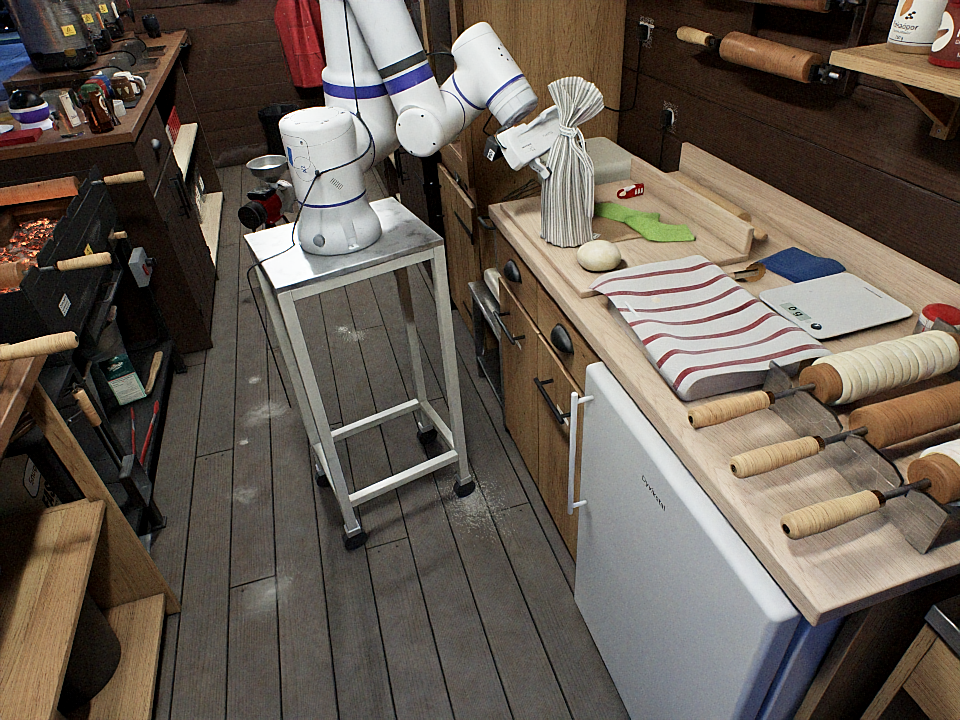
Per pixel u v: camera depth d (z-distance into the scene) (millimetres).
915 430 823
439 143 1238
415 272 3220
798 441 811
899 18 936
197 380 2579
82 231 1866
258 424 2335
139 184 2304
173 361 2590
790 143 1382
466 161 2026
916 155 1103
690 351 1001
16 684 1093
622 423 1057
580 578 1527
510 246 1607
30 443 1341
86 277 1816
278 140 4468
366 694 1514
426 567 1792
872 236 1230
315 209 1369
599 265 1283
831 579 729
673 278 1184
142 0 4010
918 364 913
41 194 1991
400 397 2414
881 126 1157
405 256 1429
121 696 1444
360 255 1406
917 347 921
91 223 1954
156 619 1598
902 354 912
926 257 1128
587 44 1921
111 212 2166
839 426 831
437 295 1540
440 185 2510
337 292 3100
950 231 1074
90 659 1407
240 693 1534
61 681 1104
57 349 1071
